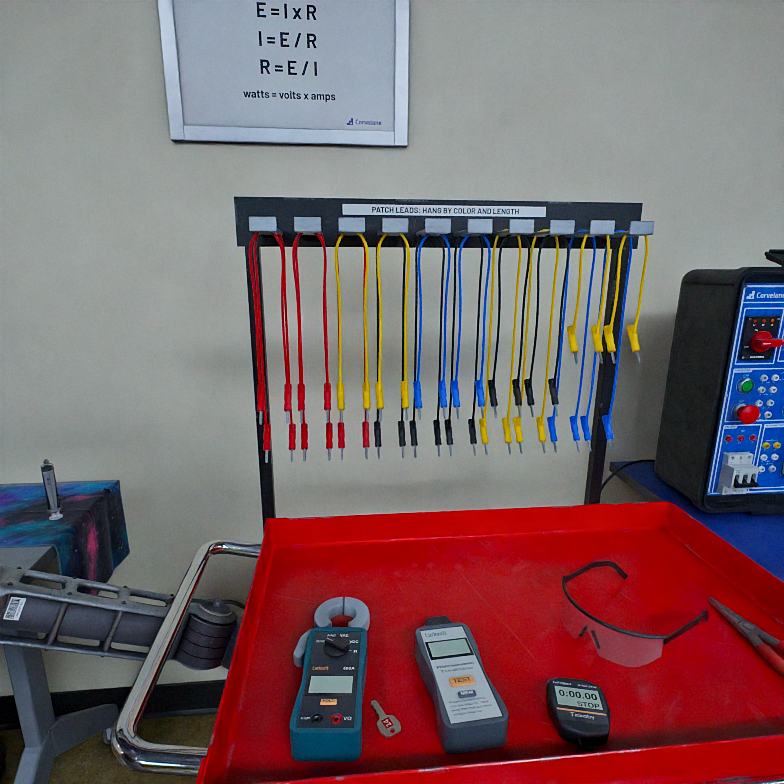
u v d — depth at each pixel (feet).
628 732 1.692
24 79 3.448
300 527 2.772
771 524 3.376
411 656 2.016
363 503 4.488
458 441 4.429
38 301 3.809
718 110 3.947
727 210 4.151
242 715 1.751
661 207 4.092
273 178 3.756
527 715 1.755
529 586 2.456
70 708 4.702
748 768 1.510
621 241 2.325
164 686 4.742
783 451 3.443
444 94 3.727
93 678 4.662
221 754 1.565
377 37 3.574
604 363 2.737
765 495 3.530
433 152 3.820
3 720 4.664
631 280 4.219
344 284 3.998
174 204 3.734
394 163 3.812
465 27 3.632
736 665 1.976
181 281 3.873
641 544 2.827
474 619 2.227
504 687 1.870
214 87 3.552
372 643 2.084
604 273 2.352
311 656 1.869
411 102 3.719
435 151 3.819
